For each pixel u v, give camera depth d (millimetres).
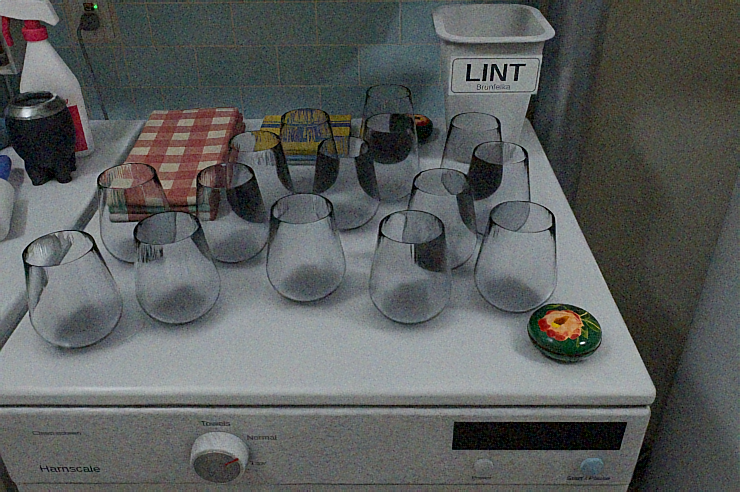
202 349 734
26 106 985
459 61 982
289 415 697
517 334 748
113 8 1243
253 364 713
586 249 887
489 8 1109
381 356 721
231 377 698
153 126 1147
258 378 696
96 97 1334
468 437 709
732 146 1373
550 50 1179
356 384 687
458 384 685
